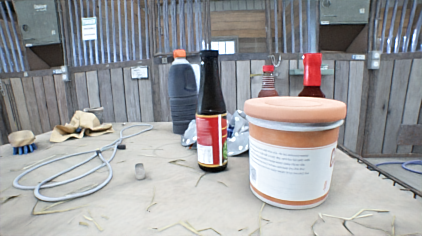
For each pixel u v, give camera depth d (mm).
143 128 803
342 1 1865
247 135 527
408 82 1965
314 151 245
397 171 1814
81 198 308
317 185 258
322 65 1881
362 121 2083
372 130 2095
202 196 318
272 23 5189
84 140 652
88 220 255
